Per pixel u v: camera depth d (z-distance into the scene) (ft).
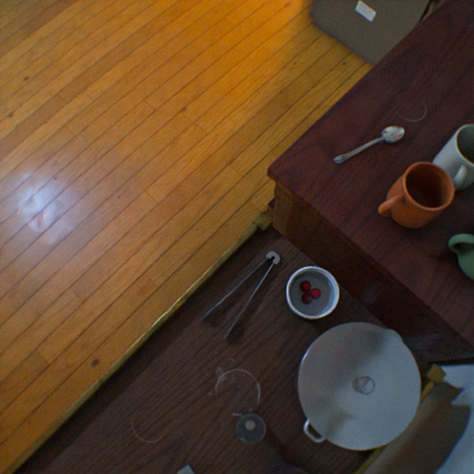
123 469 2.225
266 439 2.274
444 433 2.148
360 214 2.402
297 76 6.175
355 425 1.806
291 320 2.480
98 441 2.272
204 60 6.283
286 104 6.019
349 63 6.252
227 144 5.820
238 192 5.592
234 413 2.319
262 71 6.208
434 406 2.524
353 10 5.776
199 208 5.527
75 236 5.422
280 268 2.579
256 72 6.202
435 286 2.266
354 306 2.501
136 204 5.553
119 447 2.263
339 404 1.829
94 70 6.258
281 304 2.510
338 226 2.383
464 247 2.194
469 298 2.242
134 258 5.323
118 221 5.481
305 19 6.537
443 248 2.334
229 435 2.282
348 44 6.265
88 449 2.258
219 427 2.296
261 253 2.610
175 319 2.488
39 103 6.086
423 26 2.851
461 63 2.748
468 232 2.362
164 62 6.281
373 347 1.913
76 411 2.287
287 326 2.469
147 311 5.113
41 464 2.228
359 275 2.789
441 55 2.768
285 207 2.882
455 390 2.441
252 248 2.620
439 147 2.537
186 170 5.701
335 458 2.235
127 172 5.702
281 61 6.265
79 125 5.949
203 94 6.085
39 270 5.282
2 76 6.270
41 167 5.745
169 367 2.402
